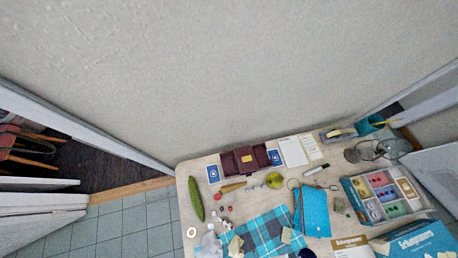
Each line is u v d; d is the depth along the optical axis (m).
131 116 0.343
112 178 1.372
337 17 0.246
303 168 0.682
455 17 0.316
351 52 0.334
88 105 0.283
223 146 0.712
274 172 0.674
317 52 0.307
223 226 0.591
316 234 0.530
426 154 1.246
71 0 0.153
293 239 0.574
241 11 0.202
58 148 1.479
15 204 0.843
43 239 1.186
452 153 1.113
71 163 1.422
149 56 0.227
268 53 0.278
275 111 0.509
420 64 0.465
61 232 1.206
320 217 0.553
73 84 0.237
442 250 0.516
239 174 0.600
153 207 1.281
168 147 0.558
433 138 1.363
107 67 0.226
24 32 0.166
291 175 0.669
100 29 0.181
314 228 0.536
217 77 0.301
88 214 1.257
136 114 0.341
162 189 1.338
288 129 0.726
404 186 0.606
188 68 0.264
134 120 0.359
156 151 0.564
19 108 0.238
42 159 1.360
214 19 0.203
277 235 0.579
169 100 0.326
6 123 1.114
